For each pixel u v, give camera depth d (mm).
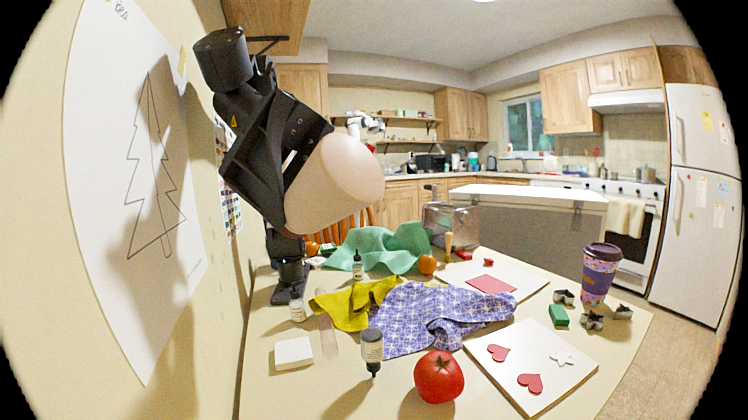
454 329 345
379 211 2647
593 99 1512
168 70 184
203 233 299
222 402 218
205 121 336
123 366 89
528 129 2762
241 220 612
